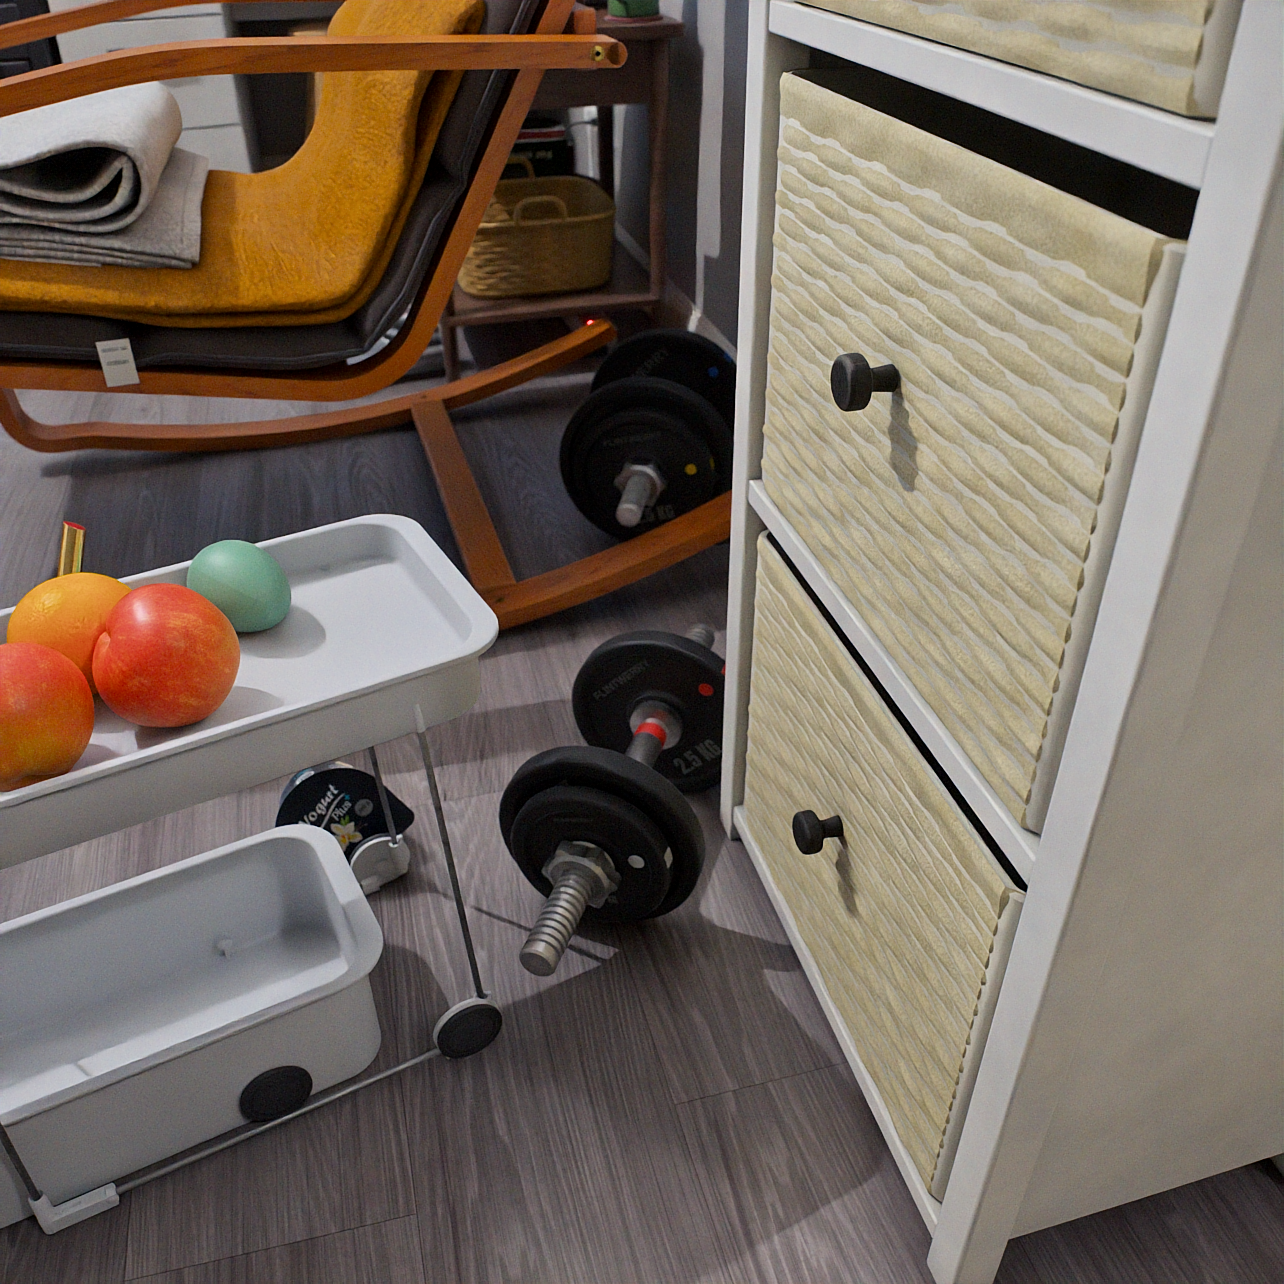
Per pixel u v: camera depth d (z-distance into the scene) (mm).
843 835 797
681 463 1424
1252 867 550
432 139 1095
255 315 1140
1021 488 509
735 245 1754
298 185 1391
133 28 2262
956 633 590
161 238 1130
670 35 1717
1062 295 454
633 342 1550
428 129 1094
